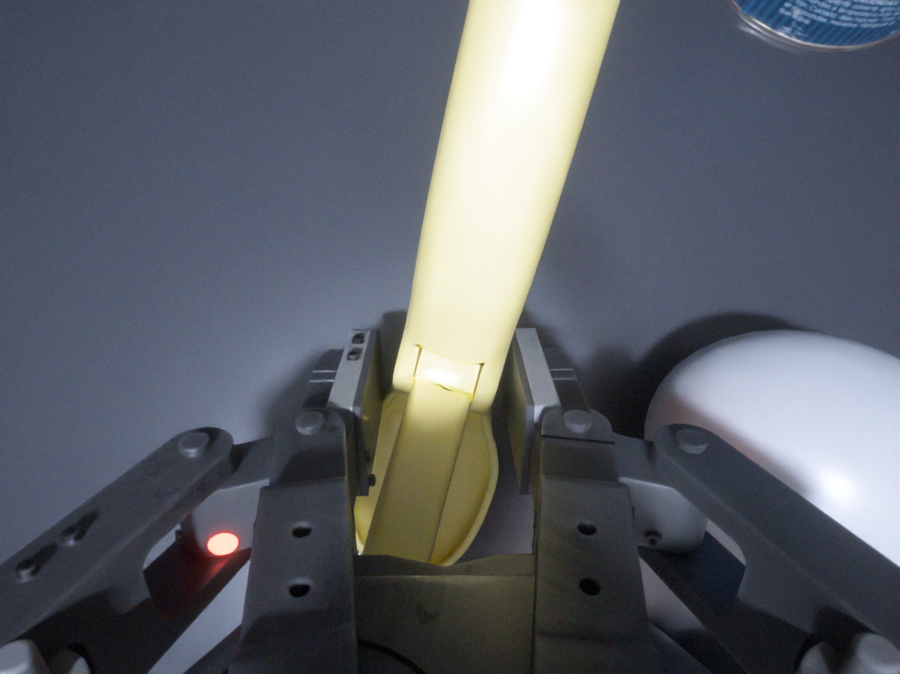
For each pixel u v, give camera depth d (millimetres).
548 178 98
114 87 185
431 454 123
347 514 75
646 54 184
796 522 79
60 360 178
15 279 180
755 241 178
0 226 182
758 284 177
